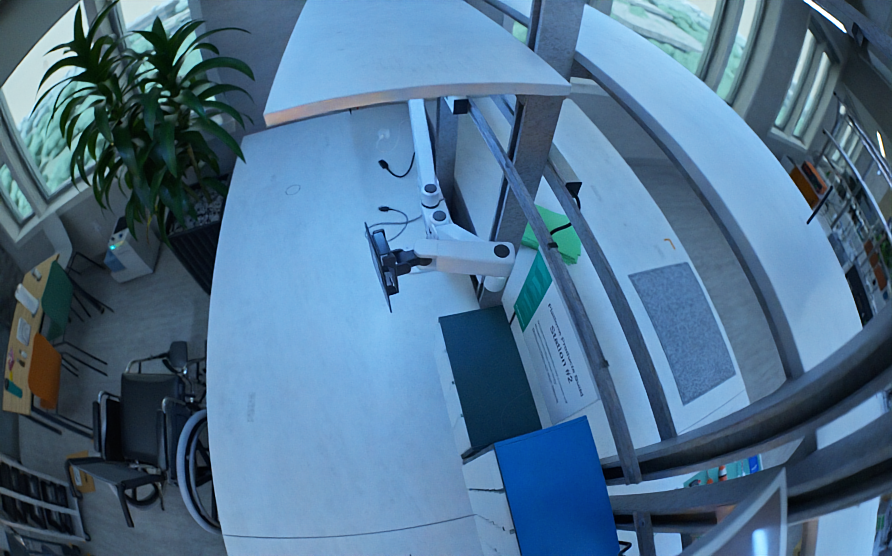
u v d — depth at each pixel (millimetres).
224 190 1566
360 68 393
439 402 975
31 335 1063
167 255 2251
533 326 712
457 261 611
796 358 184
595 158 1530
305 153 1512
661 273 1195
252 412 940
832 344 180
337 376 1007
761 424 202
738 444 232
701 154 308
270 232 1275
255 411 942
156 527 1267
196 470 1196
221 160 1967
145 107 836
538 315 678
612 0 1413
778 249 241
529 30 430
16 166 965
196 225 1630
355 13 561
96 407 987
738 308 2054
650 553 308
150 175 1190
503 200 791
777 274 224
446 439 922
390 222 1278
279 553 728
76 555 750
